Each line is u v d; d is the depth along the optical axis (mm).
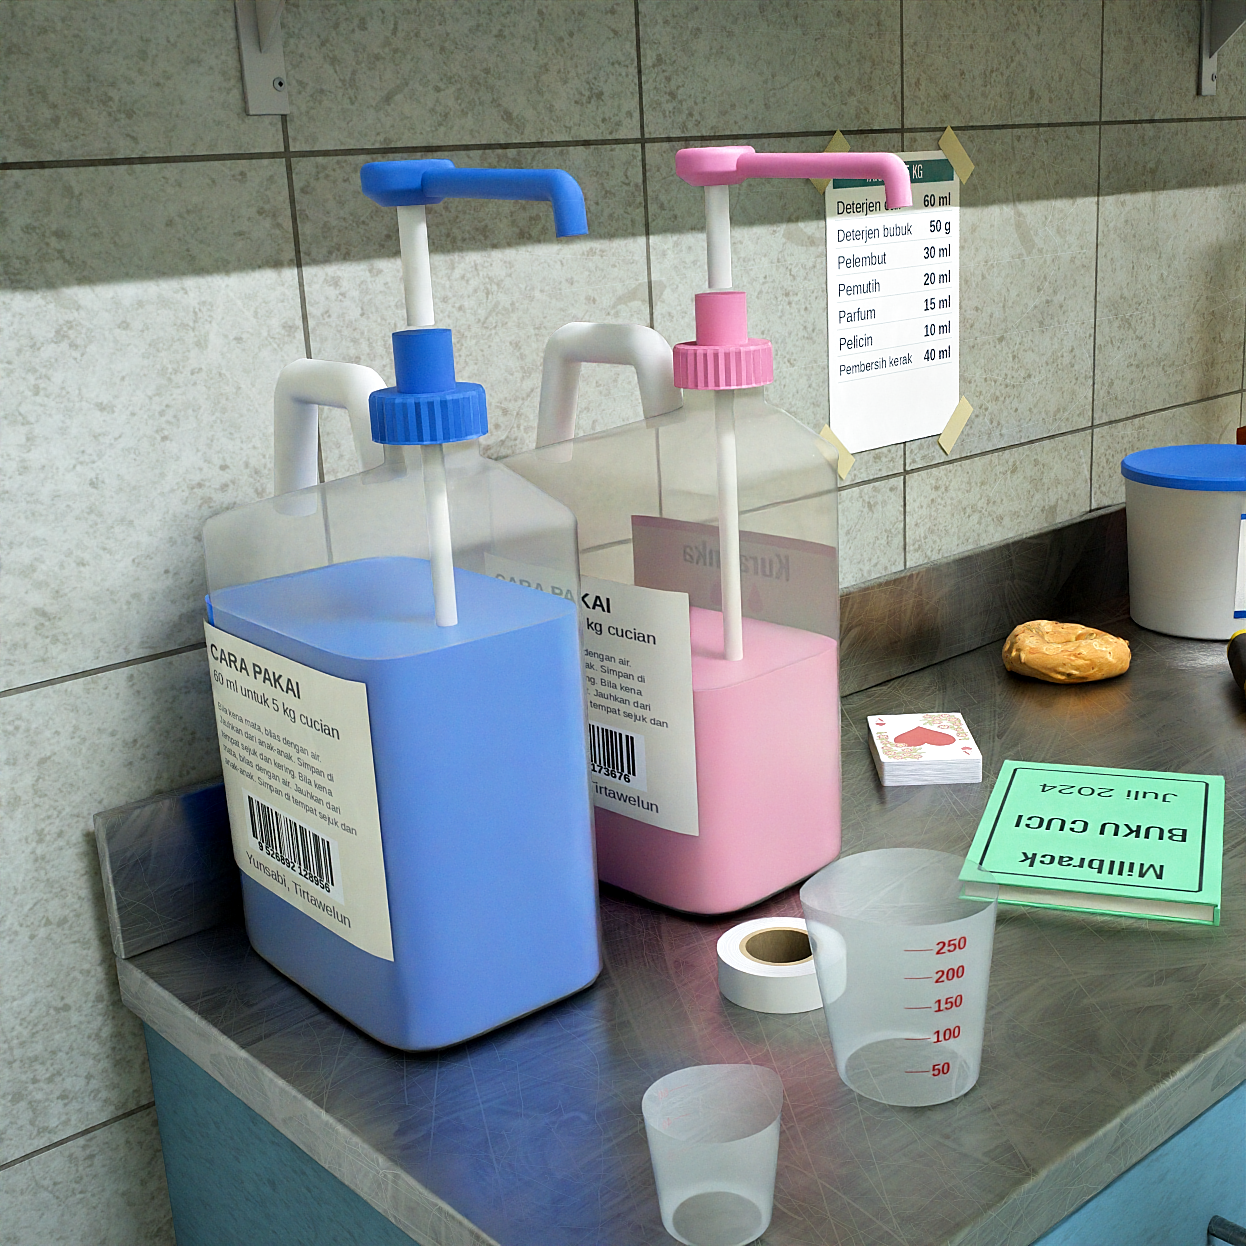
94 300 789
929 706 1158
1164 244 1402
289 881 773
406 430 682
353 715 688
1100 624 1334
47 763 815
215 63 809
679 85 1011
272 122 835
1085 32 1276
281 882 781
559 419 913
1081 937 808
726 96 1038
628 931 841
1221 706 1125
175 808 842
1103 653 1178
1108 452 1401
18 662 796
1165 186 1388
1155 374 1429
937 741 1042
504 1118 679
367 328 893
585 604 846
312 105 848
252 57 817
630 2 974
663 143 1010
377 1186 663
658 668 817
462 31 900
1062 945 800
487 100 919
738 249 1068
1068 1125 653
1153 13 1332
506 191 615
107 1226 883
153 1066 866
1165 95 1364
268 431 864
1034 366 1308
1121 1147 661
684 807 830
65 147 767
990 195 1233
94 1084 863
